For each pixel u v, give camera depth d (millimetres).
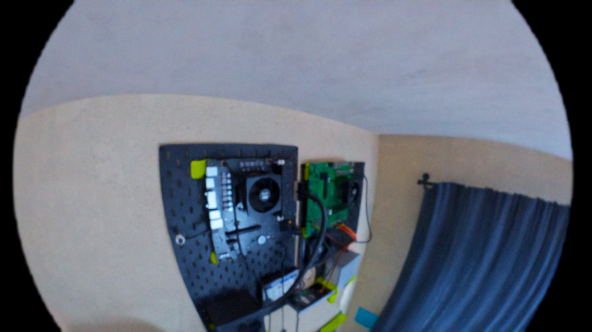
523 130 141
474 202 410
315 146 555
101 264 174
